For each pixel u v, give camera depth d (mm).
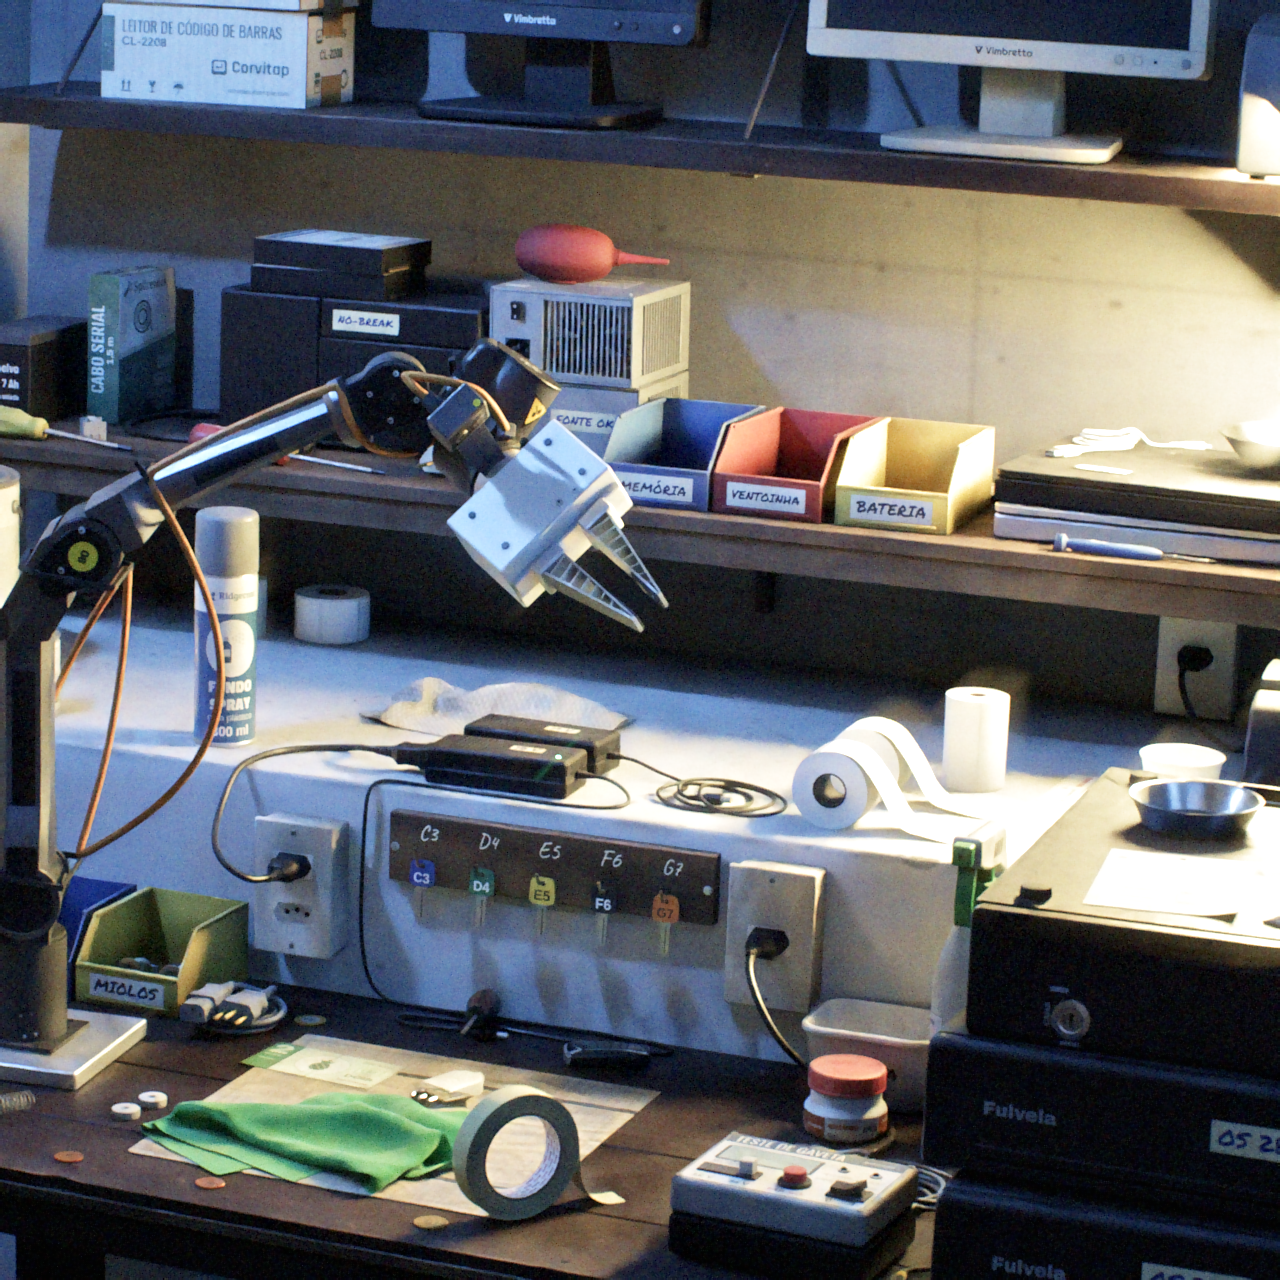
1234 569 3270
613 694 3575
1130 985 2515
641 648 3775
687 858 3110
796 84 3620
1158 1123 2508
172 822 3295
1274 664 3159
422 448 2950
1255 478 3359
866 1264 2626
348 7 3707
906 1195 2687
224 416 3722
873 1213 2626
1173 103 3492
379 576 3876
